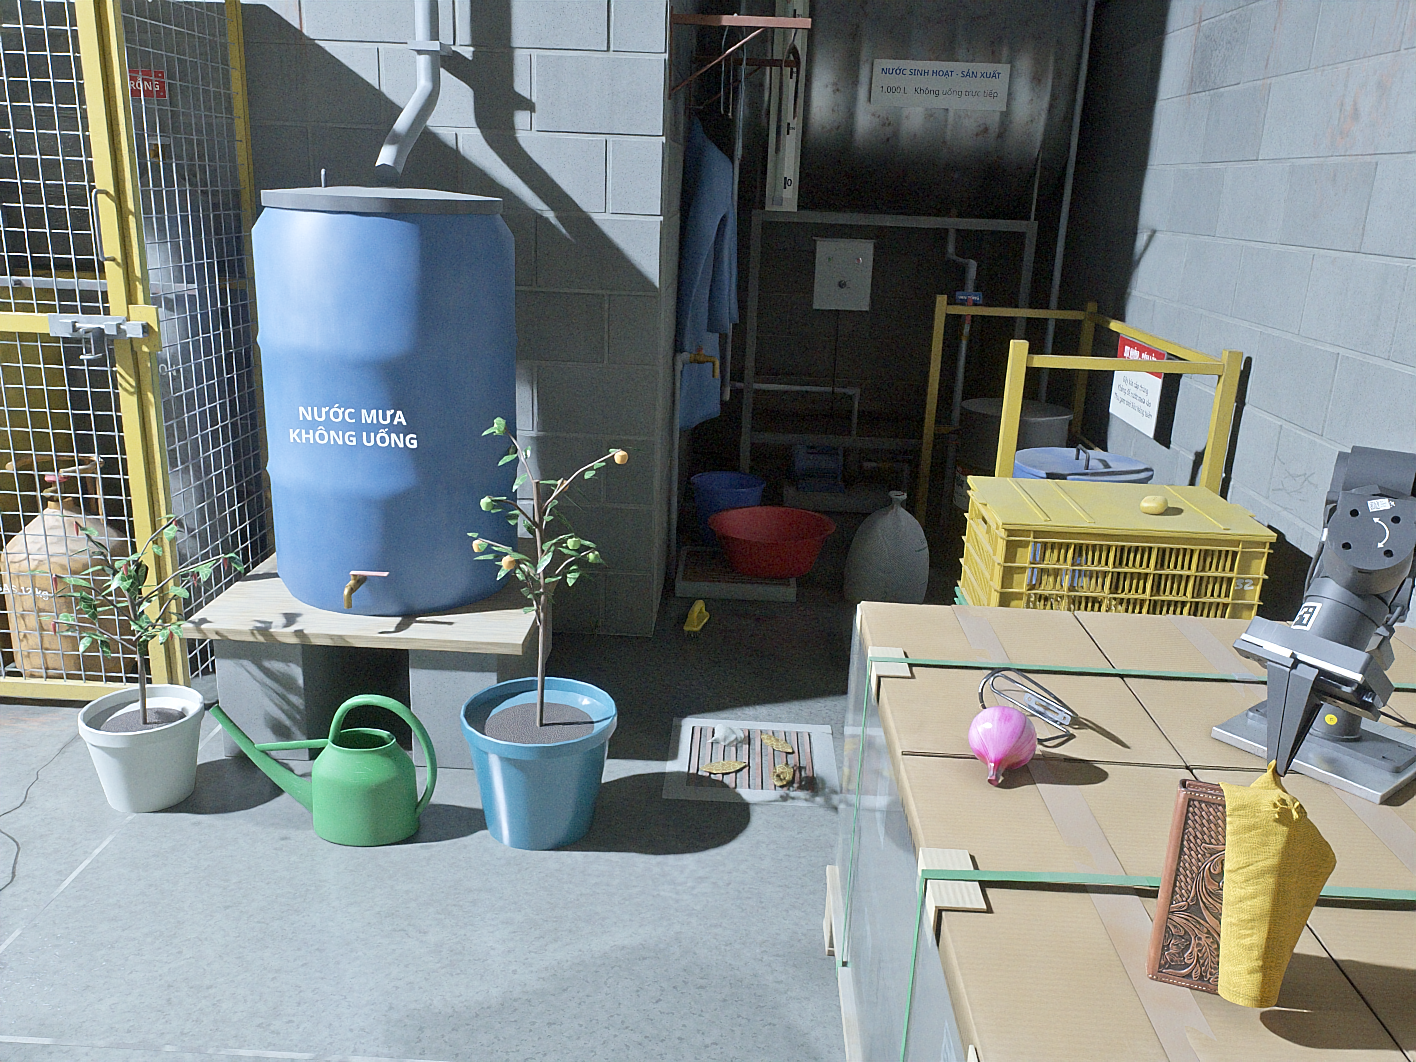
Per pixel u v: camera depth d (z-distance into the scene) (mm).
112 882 2147
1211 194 3251
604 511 3301
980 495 2743
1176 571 2561
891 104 4211
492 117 2998
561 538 2091
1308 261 2670
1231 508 2720
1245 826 930
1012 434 3003
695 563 3963
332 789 2262
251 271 3086
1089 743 1436
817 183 4523
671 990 1922
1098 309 4236
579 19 2918
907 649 1707
